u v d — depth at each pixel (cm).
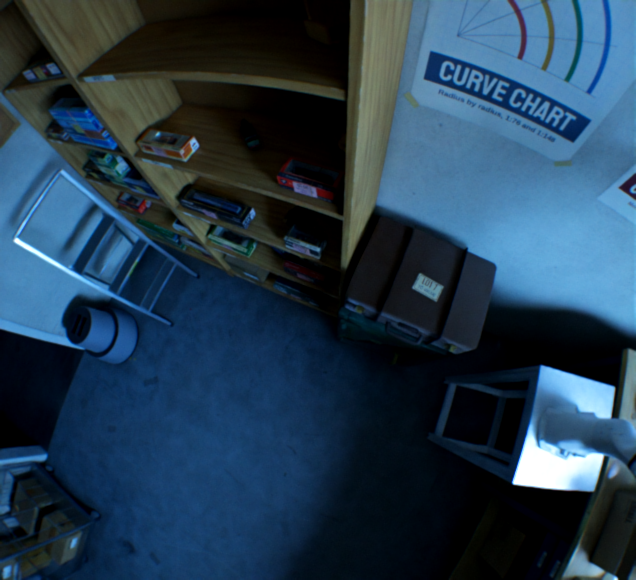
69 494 135.6
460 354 167.1
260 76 37.7
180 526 134.0
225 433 155.7
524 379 85.8
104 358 155.2
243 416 159.1
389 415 157.2
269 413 159.6
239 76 38.7
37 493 113.4
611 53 26.2
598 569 48.2
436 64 48.1
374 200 96.4
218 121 81.9
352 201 59.9
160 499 139.9
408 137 70.8
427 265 92.1
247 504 140.6
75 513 118.2
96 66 47.6
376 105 45.2
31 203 103.7
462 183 76.9
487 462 83.0
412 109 61.9
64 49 39.9
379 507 138.5
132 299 186.1
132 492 140.4
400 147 75.3
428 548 126.8
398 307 87.8
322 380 165.4
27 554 90.1
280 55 40.0
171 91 80.1
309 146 75.7
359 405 159.8
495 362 164.1
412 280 90.6
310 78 36.8
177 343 174.8
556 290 97.8
